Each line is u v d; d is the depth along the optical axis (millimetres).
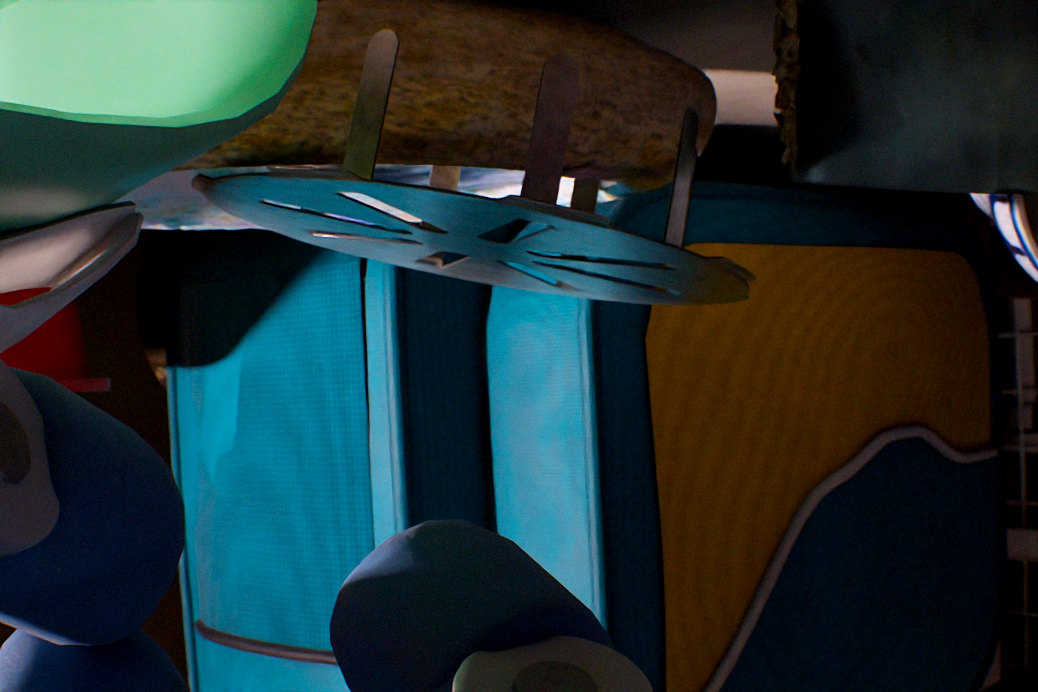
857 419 479
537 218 234
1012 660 6902
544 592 125
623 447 420
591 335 415
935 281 527
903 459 505
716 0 311
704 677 430
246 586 477
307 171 232
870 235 505
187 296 515
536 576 128
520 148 263
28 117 152
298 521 459
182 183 336
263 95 182
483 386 447
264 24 192
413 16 261
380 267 442
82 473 113
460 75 258
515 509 435
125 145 164
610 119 270
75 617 118
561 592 127
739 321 450
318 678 462
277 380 468
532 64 262
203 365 503
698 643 428
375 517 443
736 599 438
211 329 498
